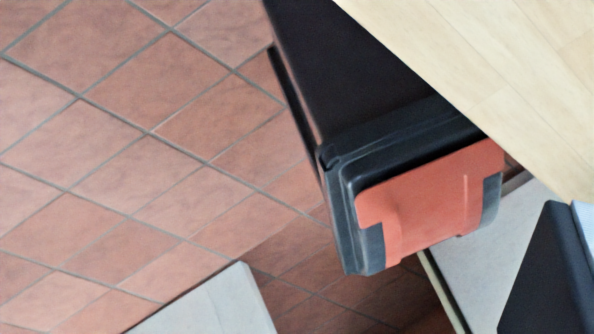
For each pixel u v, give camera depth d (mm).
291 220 2835
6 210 2346
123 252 2657
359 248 1923
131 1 1991
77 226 2493
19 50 1982
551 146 1025
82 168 2330
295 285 3142
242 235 2802
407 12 780
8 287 2588
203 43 2155
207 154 2460
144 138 2326
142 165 2400
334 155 1745
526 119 967
